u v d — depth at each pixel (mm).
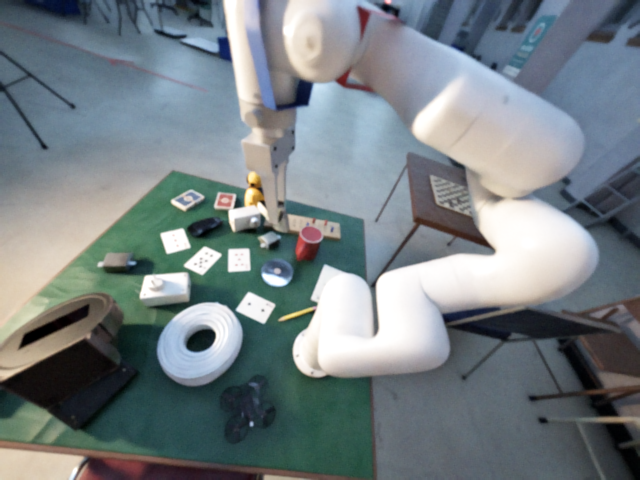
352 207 2355
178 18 6106
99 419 438
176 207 835
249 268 741
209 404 494
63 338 409
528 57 2881
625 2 5082
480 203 370
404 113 289
